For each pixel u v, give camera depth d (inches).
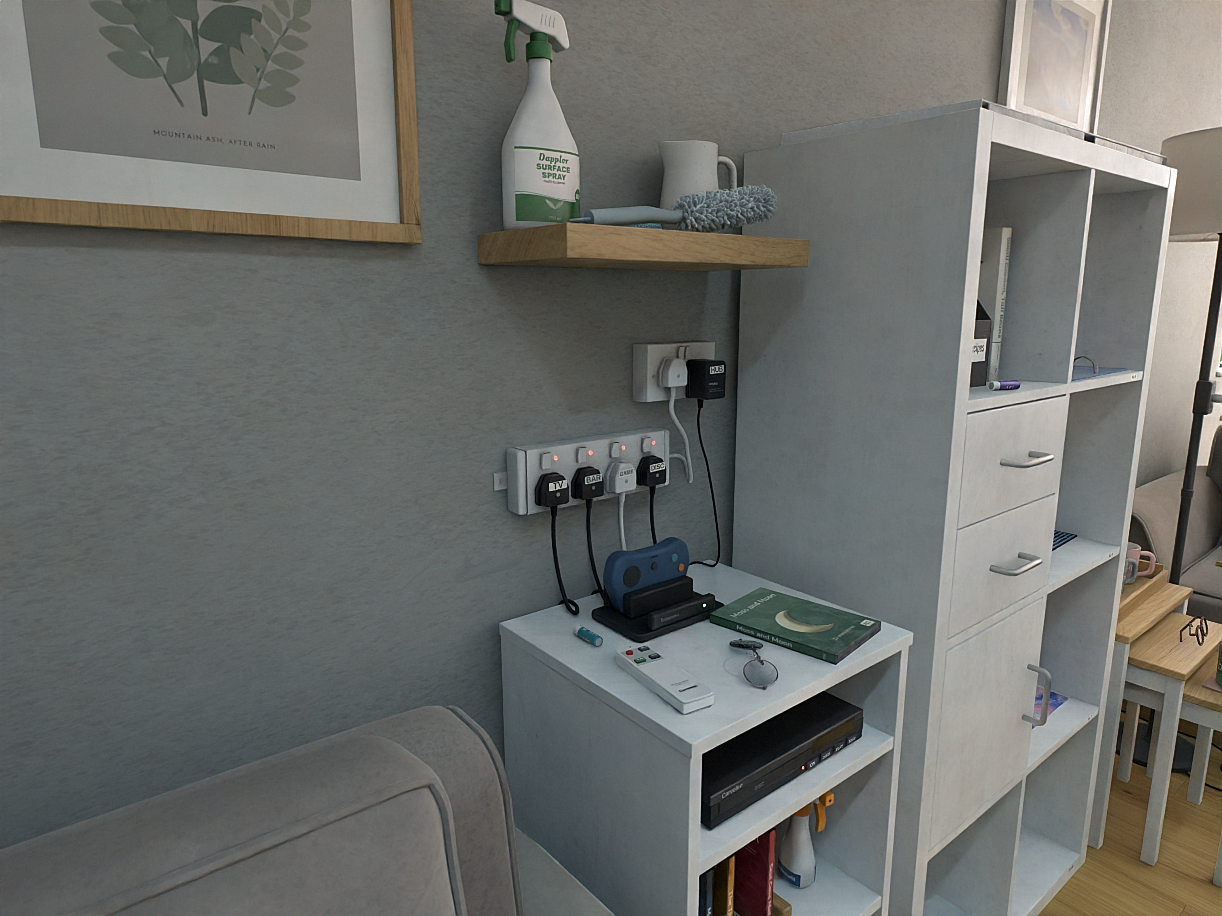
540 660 39.27
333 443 35.83
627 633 40.19
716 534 53.82
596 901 31.99
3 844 30.01
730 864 36.44
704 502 52.55
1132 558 73.78
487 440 41.03
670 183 43.08
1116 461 59.66
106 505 30.49
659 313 47.39
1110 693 65.59
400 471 38.16
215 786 21.44
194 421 32.02
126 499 30.89
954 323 39.54
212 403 32.35
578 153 41.94
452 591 41.06
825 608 42.76
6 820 29.95
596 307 44.28
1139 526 87.96
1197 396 75.38
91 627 30.79
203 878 18.39
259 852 19.18
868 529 45.06
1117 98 85.35
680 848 32.26
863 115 57.21
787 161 46.34
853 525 45.84
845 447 45.61
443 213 37.56
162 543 31.95
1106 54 81.90
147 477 31.24
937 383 40.65
